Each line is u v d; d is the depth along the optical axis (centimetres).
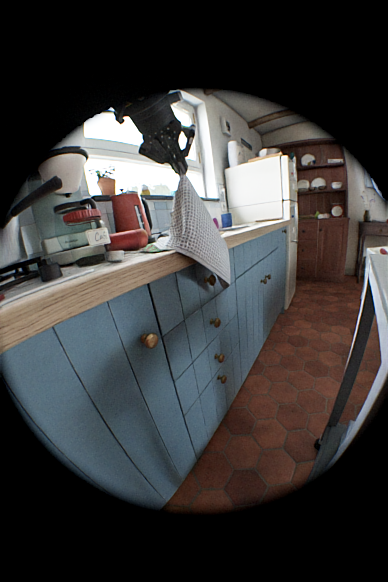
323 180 229.9
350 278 249.0
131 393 38.1
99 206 80.5
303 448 73.3
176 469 55.6
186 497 62.5
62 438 26.1
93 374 30.8
